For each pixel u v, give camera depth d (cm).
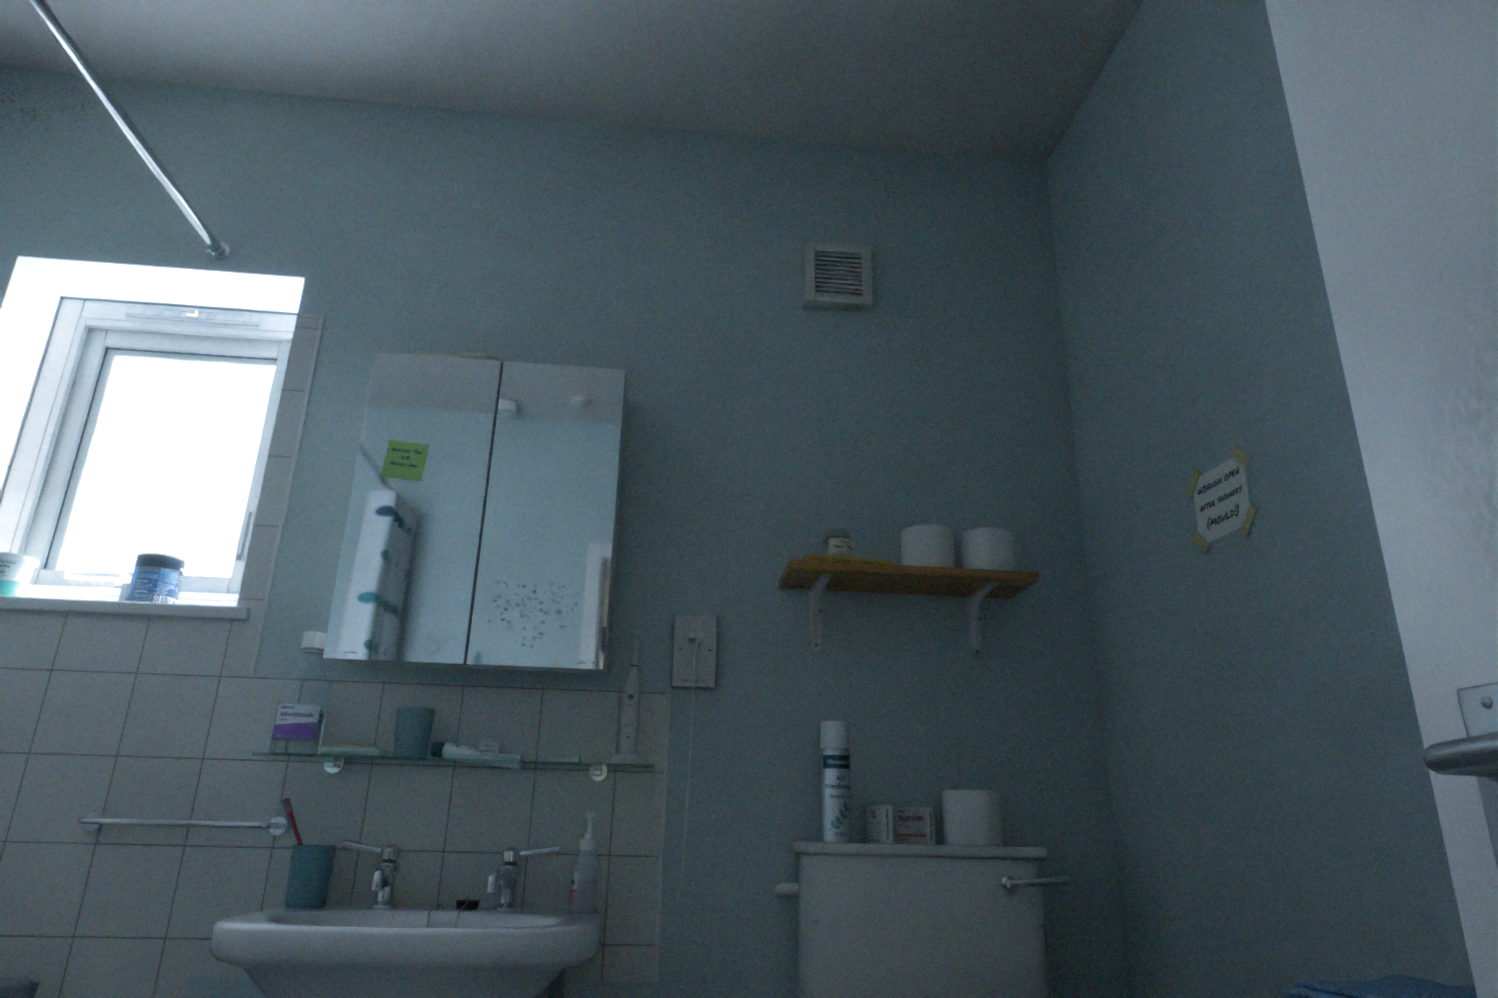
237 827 165.7
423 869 171.7
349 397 200.6
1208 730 157.2
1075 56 208.3
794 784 183.5
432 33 206.5
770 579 196.8
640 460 202.6
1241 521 151.3
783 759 184.8
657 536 197.4
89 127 215.9
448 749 169.3
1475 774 53.3
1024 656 196.9
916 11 198.0
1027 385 218.7
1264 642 144.1
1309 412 136.9
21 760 170.9
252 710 177.8
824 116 227.4
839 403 212.1
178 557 192.1
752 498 202.4
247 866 169.0
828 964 158.0
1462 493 58.5
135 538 205.9
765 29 203.3
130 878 166.5
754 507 201.7
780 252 223.9
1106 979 177.5
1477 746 49.6
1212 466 160.3
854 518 203.2
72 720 174.0
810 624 194.2
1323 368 134.5
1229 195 159.8
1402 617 62.4
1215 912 152.5
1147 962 171.9
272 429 215.7
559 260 217.0
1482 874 55.5
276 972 129.3
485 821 175.5
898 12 198.4
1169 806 167.6
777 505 202.4
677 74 215.9
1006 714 192.4
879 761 186.6
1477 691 55.9
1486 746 49.1
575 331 211.3
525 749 180.5
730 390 210.4
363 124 223.8
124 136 216.1
